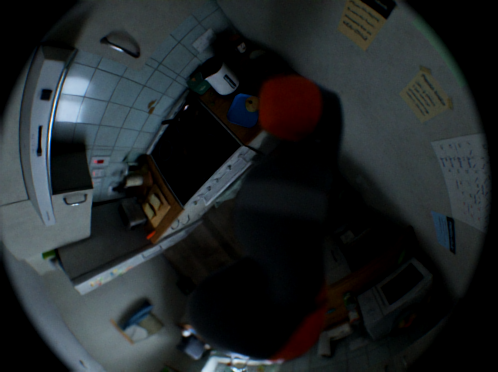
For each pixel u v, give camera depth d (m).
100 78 0.346
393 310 0.299
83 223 0.573
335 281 0.714
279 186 0.159
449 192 0.137
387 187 0.594
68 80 0.207
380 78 0.217
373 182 0.750
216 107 0.774
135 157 0.973
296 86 0.180
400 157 0.358
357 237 0.933
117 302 1.245
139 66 0.288
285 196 0.155
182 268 2.360
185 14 0.211
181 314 1.859
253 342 0.116
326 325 0.688
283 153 0.182
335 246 1.046
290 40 0.389
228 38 0.606
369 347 0.321
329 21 0.178
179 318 1.773
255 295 0.171
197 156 0.861
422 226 0.352
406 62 0.098
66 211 0.405
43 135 0.108
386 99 0.256
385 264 0.532
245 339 0.119
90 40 0.097
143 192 1.095
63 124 0.324
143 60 0.280
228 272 0.236
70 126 0.371
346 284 0.630
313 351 0.614
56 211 0.338
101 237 0.805
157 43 0.258
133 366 0.580
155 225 1.063
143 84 0.563
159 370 0.765
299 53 0.435
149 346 1.039
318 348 0.570
